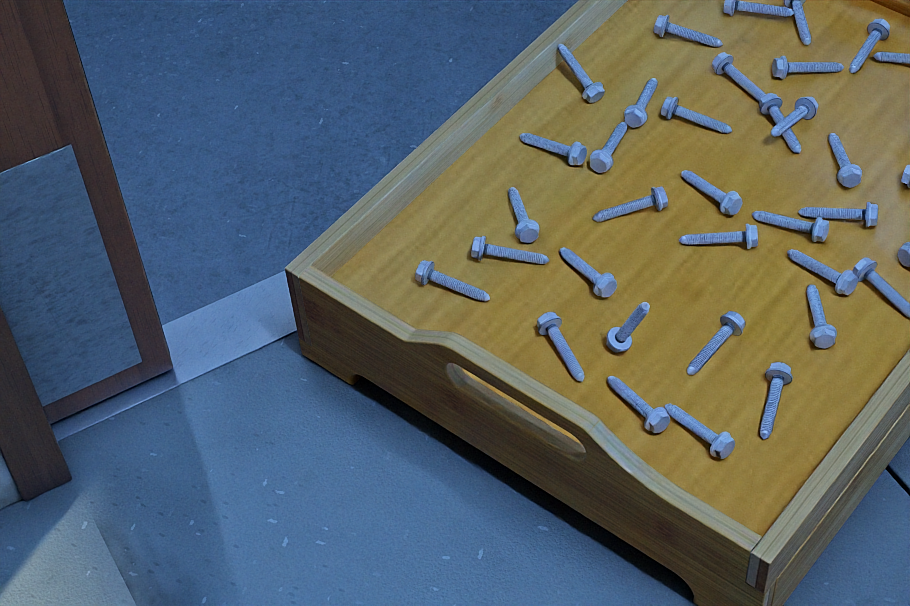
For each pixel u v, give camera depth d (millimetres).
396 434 1116
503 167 1177
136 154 1301
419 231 1142
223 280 1212
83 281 1048
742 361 1056
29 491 1090
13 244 997
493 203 1155
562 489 1037
